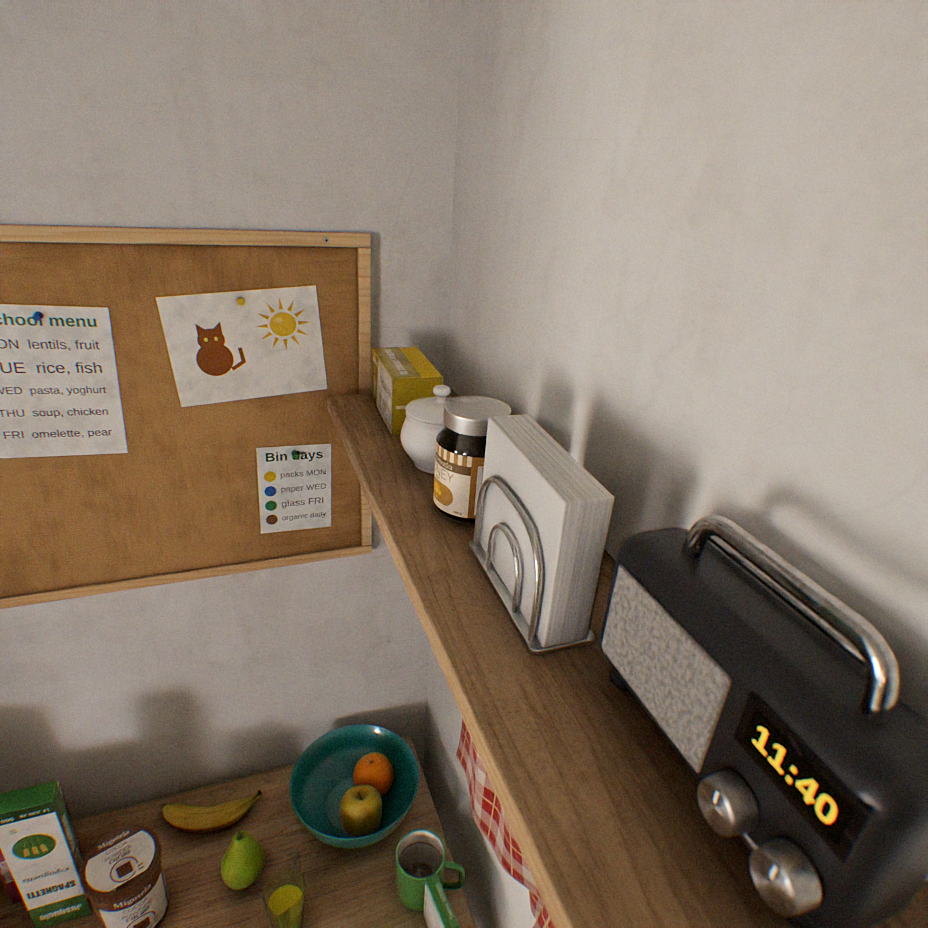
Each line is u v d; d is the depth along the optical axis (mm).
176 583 988
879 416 325
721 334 423
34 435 809
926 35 285
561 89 579
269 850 1076
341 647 1165
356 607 1135
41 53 658
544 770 372
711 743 332
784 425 382
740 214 397
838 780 260
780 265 373
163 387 838
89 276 752
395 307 911
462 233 850
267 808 1143
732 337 414
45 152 695
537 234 651
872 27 308
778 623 325
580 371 599
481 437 643
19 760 1034
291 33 724
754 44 374
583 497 410
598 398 574
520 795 356
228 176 766
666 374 481
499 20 683
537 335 675
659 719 370
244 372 865
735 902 312
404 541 577
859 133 319
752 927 302
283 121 760
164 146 730
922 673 317
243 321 835
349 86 767
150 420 852
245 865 993
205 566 979
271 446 928
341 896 1018
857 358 333
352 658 1187
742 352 407
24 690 980
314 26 728
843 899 269
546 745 387
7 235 702
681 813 353
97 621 971
